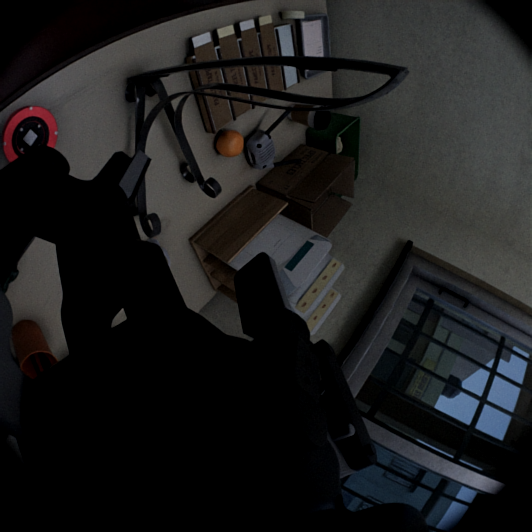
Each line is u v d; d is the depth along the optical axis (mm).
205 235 668
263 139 649
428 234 898
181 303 57
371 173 1068
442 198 916
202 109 519
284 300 122
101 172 78
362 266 859
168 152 521
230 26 448
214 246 643
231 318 809
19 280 357
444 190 890
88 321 62
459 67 571
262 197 725
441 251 847
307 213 712
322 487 55
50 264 403
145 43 368
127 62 364
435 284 853
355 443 85
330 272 651
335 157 792
